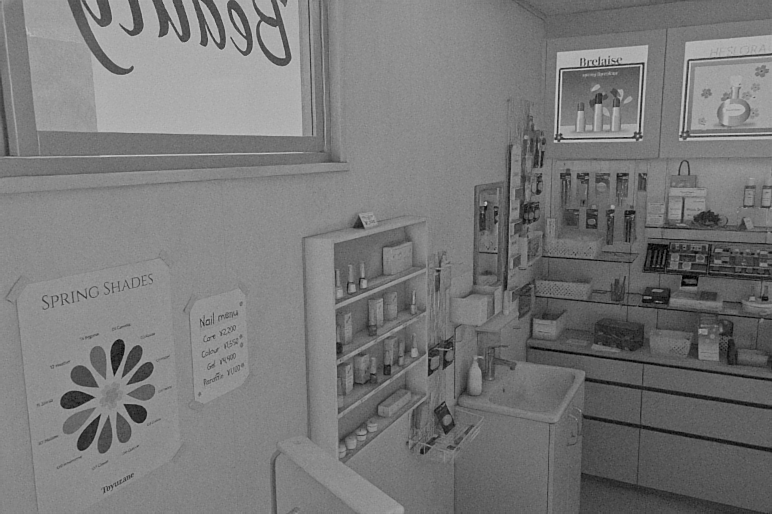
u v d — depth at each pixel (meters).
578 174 3.587
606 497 3.427
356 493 1.142
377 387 1.860
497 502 2.654
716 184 3.379
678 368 3.279
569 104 3.474
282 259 1.561
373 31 1.875
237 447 1.461
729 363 3.191
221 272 1.374
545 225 3.654
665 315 3.591
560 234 3.713
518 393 3.040
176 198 1.248
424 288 2.123
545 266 3.857
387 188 2.019
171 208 1.238
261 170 1.434
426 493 2.475
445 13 2.323
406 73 2.081
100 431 1.128
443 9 2.305
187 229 1.279
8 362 0.976
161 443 1.255
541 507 2.568
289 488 1.656
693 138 3.229
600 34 3.348
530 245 3.497
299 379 1.661
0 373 0.967
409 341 2.180
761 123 3.089
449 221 2.494
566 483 2.782
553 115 3.516
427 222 2.092
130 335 1.170
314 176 1.658
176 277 1.262
